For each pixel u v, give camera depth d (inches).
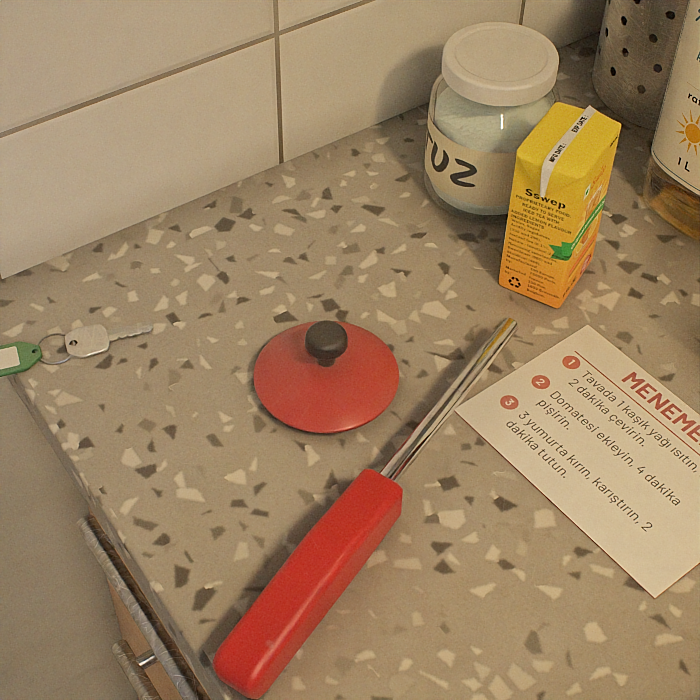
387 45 30.99
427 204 30.52
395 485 23.39
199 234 29.68
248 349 27.18
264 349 26.71
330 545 22.29
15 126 26.01
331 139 32.05
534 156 25.46
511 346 27.33
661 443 25.49
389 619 22.68
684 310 28.15
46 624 39.70
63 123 26.69
